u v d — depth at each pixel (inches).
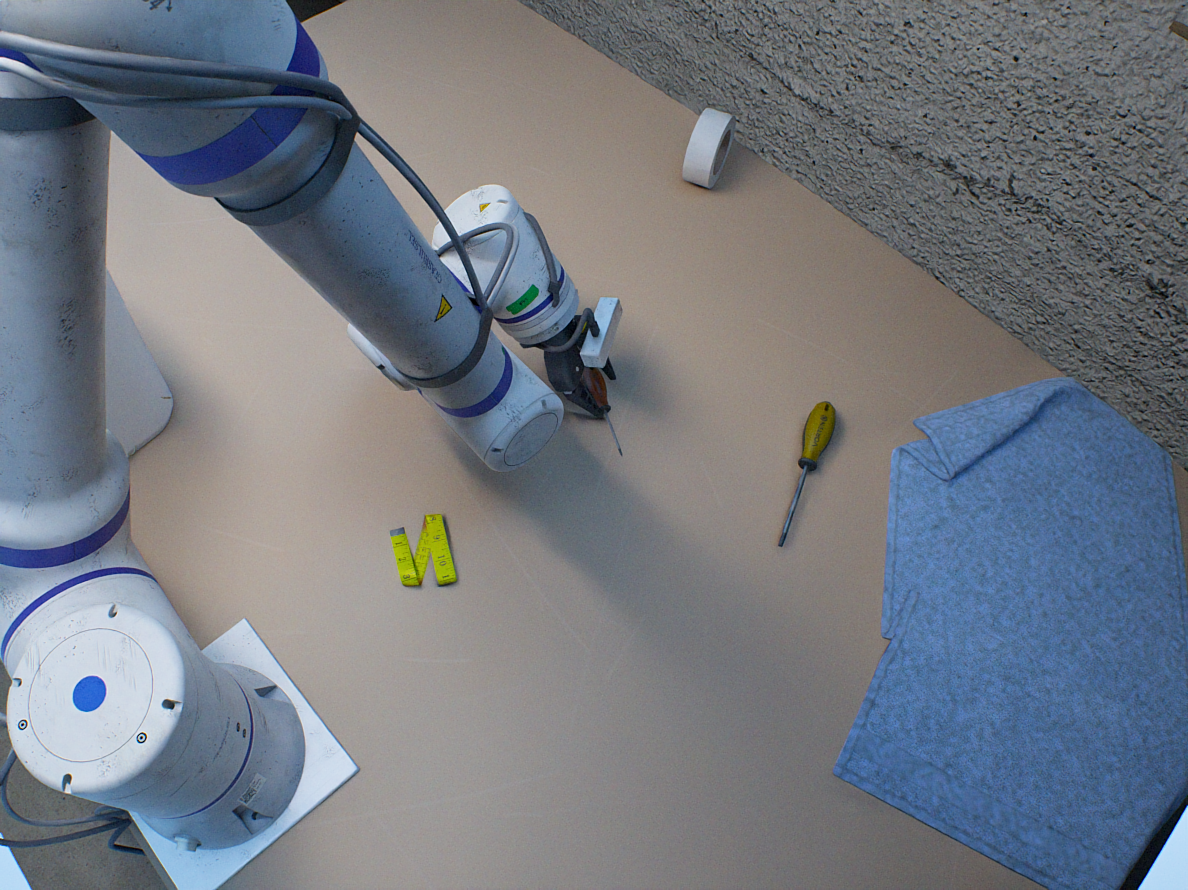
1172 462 43.10
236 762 28.80
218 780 27.93
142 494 40.38
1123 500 41.60
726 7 64.89
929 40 53.52
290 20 15.50
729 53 68.12
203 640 36.70
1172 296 50.66
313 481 41.10
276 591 38.08
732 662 37.05
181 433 42.27
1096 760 34.65
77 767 22.94
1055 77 48.21
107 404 37.51
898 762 34.68
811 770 34.64
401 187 51.90
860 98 60.78
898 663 36.86
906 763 34.66
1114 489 41.94
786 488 41.67
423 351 25.82
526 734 35.17
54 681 24.23
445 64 58.67
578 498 41.07
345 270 20.95
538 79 57.94
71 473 24.79
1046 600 38.66
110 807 31.99
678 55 72.51
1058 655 37.23
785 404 44.26
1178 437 56.74
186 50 13.30
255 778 30.56
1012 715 35.73
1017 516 40.99
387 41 60.11
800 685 36.56
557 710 35.75
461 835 32.93
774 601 38.59
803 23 60.60
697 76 72.65
